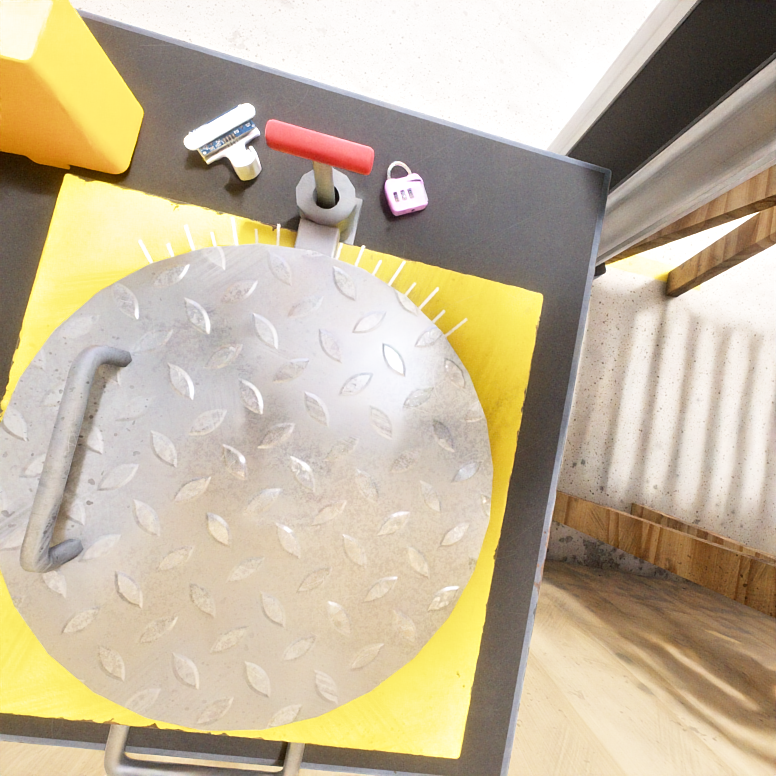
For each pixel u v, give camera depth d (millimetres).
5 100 212
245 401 233
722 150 497
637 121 586
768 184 714
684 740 463
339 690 233
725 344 1209
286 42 1073
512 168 306
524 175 307
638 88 571
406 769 274
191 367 230
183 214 253
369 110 293
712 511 1176
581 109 694
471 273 298
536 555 294
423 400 248
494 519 270
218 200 276
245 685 226
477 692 283
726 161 508
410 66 1117
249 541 230
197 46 283
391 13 1117
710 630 820
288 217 282
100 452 222
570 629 692
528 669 543
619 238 738
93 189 247
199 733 258
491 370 275
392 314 248
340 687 233
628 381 1160
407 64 1116
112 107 242
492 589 288
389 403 245
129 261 247
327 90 290
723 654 717
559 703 484
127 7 1022
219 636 225
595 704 496
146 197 250
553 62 1177
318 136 195
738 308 1221
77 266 243
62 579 216
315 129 287
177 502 226
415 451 245
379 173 292
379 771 276
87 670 216
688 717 509
